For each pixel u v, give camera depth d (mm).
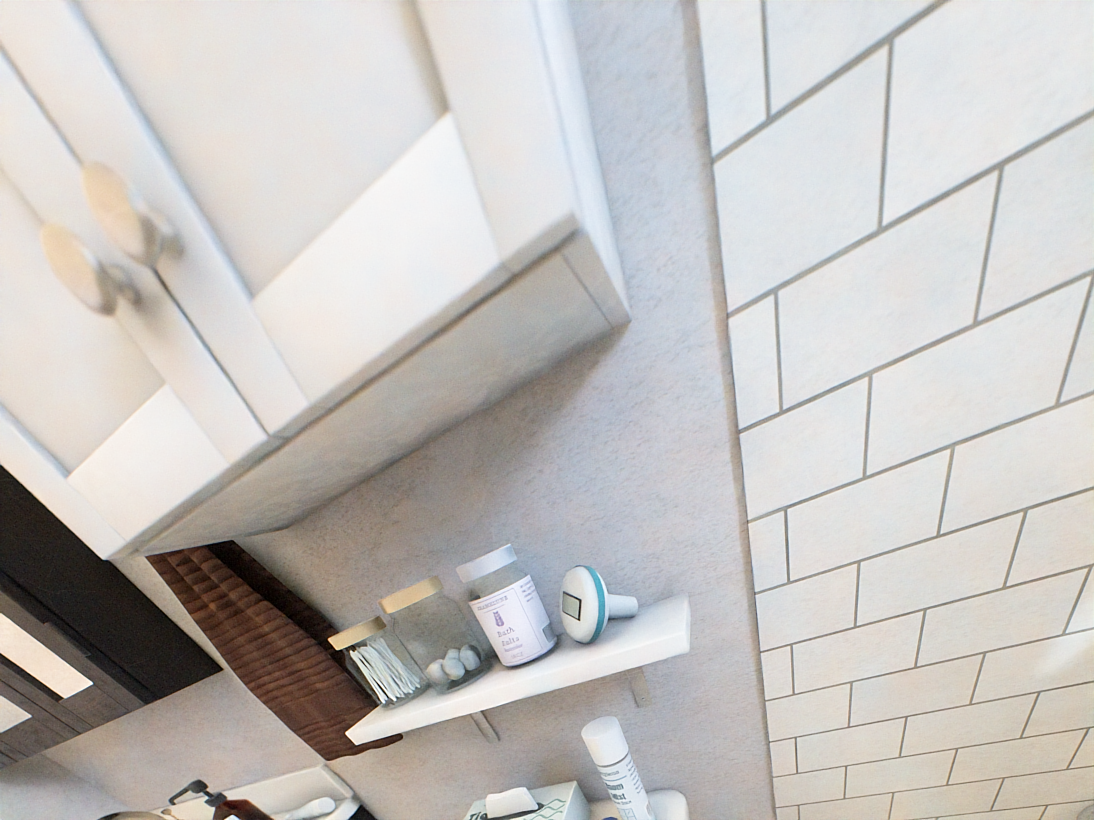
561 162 177
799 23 241
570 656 439
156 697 590
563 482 424
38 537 504
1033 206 271
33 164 198
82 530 327
